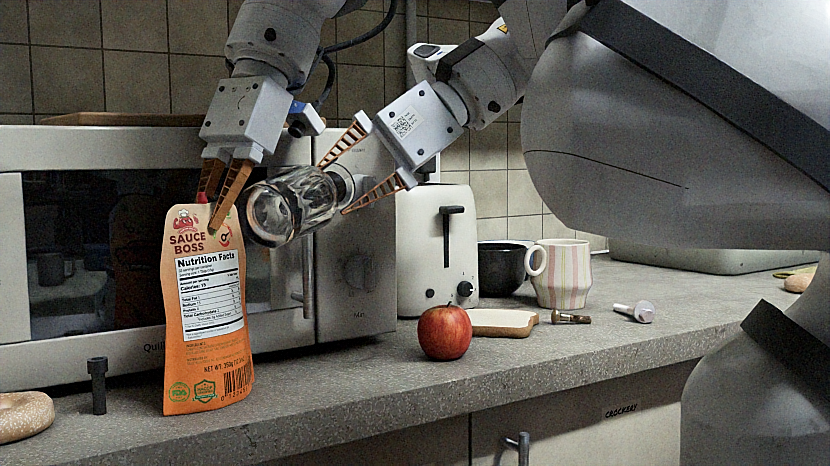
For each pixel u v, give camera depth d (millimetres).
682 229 310
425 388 784
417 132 795
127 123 828
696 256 1481
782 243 313
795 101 278
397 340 974
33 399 667
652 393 1040
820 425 289
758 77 281
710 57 283
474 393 819
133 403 737
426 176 1420
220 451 669
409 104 798
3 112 1097
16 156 714
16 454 614
